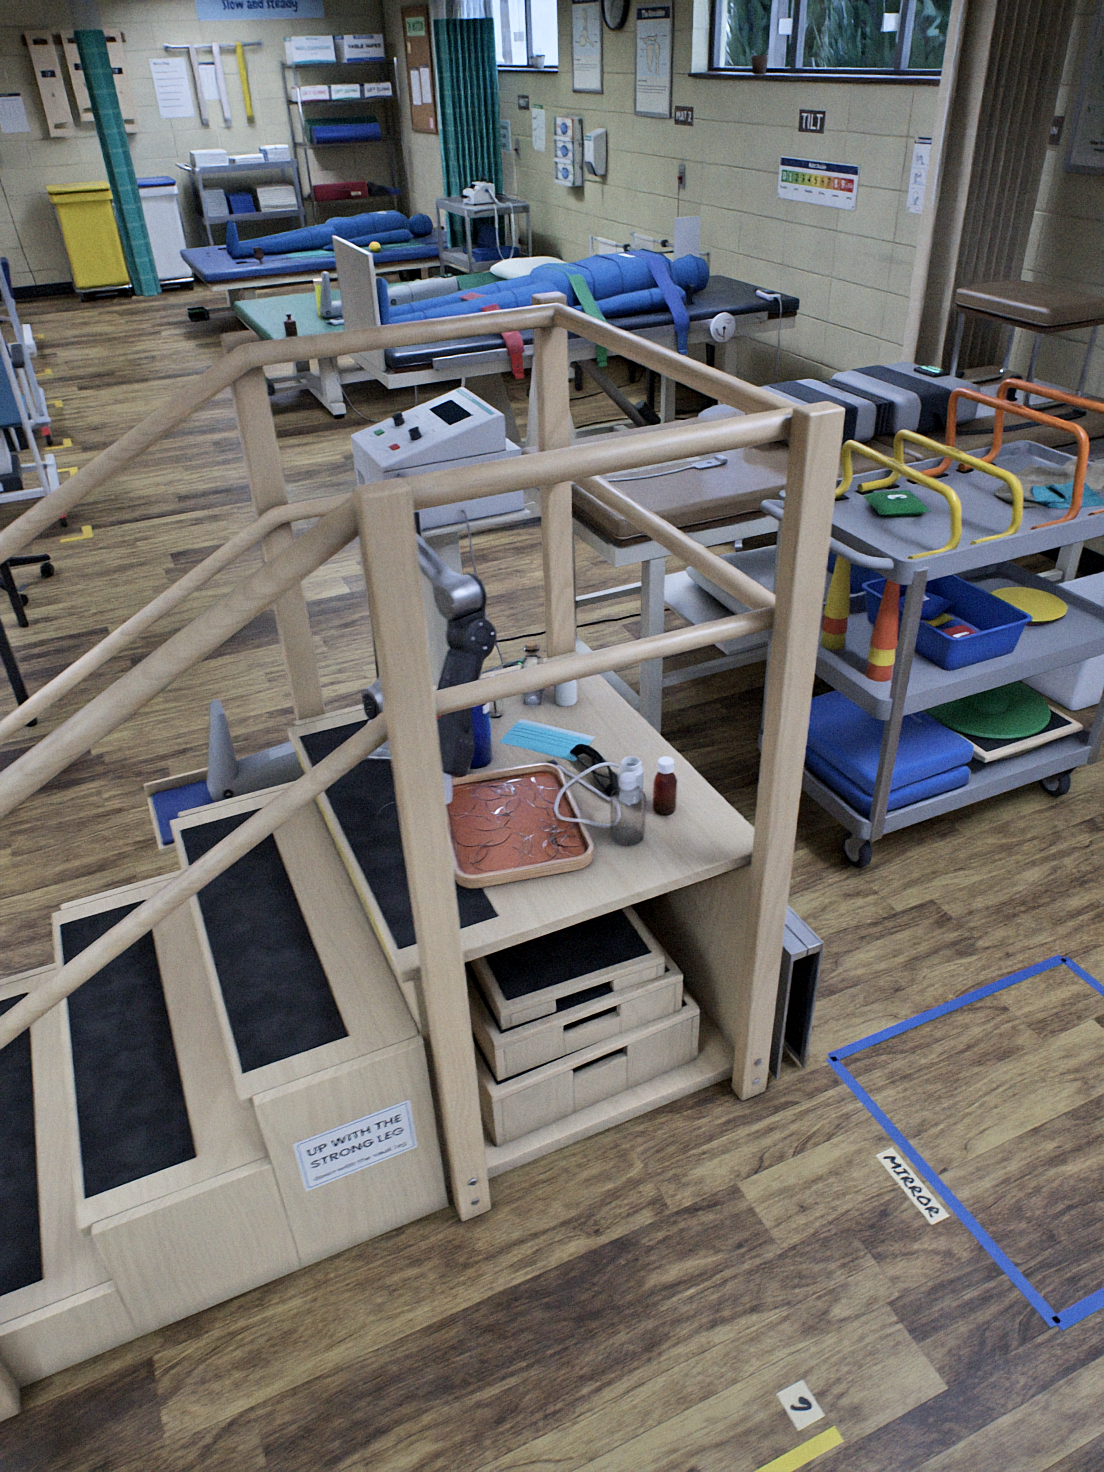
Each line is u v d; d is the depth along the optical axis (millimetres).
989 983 2422
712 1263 1893
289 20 9424
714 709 3435
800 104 4979
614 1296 1849
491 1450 1653
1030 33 3477
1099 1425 1655
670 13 5702
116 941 1409
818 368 5346
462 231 7986
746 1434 1661
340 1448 1662
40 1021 2217
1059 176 3841
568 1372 1746
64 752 1244
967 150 3601
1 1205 1862
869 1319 1802
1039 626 2748
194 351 7732
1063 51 3564
